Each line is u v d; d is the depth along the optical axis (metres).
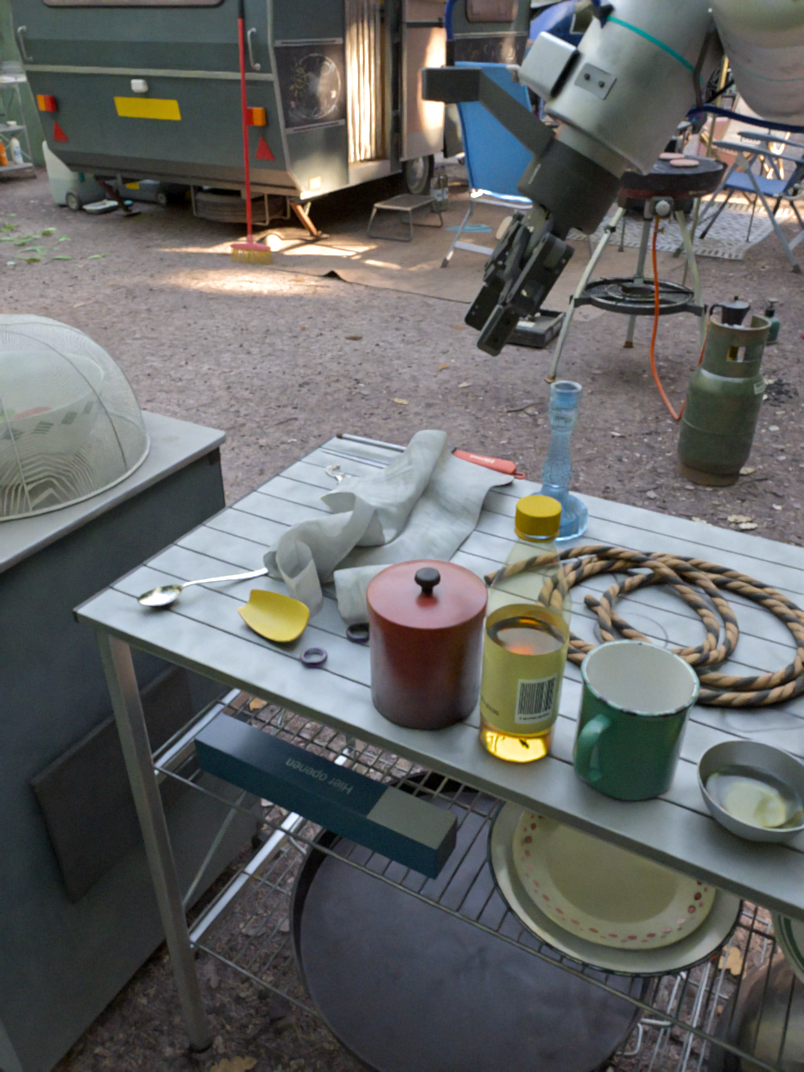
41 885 1.083
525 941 1.150
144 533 1.078
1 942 1.042
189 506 1.141
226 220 5.695
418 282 4.870
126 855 1.223
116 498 1.002
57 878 1.108
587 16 11.832
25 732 0.990
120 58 5.231
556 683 0.636
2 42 8.118
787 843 0.608
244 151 4.989
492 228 6.089
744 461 2.743
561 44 0.643
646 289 3.511
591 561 0.903
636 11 0.607
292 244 5.673
